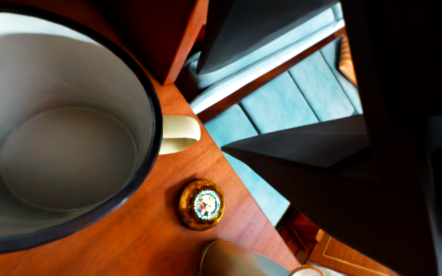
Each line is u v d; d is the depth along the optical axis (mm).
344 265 795
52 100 126
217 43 70
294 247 1330
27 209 109
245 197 200
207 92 224
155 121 83
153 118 84
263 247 195
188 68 218
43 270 117
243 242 185
